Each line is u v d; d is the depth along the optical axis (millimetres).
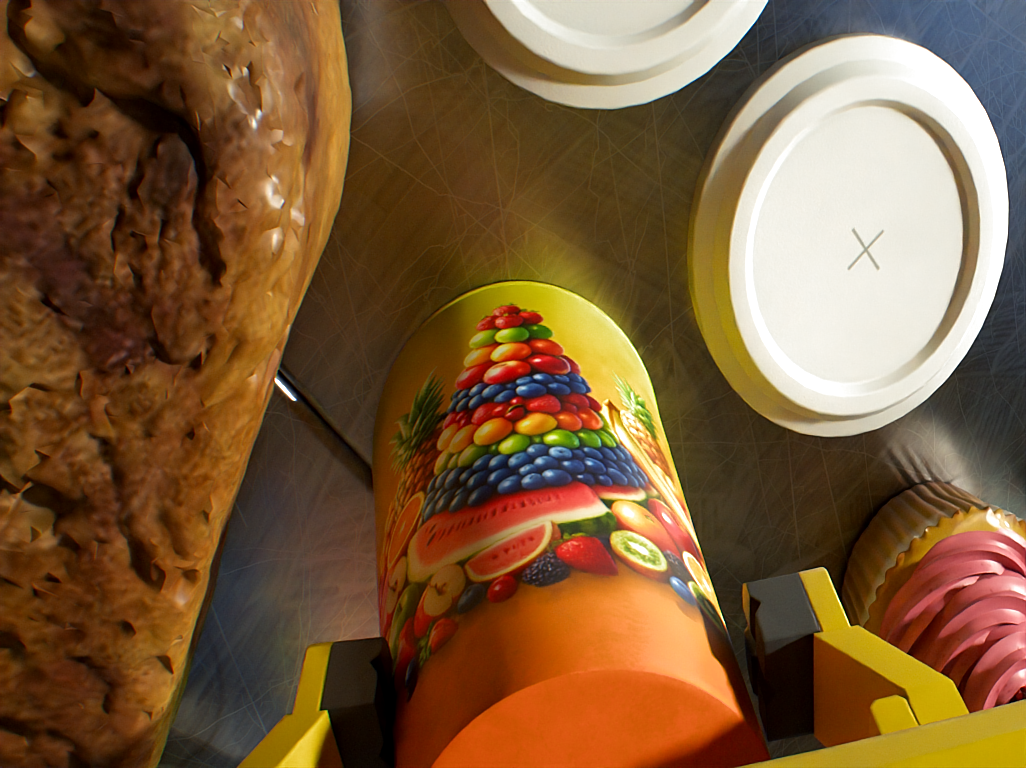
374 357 207
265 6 103
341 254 195
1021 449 321
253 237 106
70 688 111
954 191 265
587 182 223
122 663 113
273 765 109
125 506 107
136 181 95
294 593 213
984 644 267
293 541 209
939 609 270
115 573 109
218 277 105
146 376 103
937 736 124
